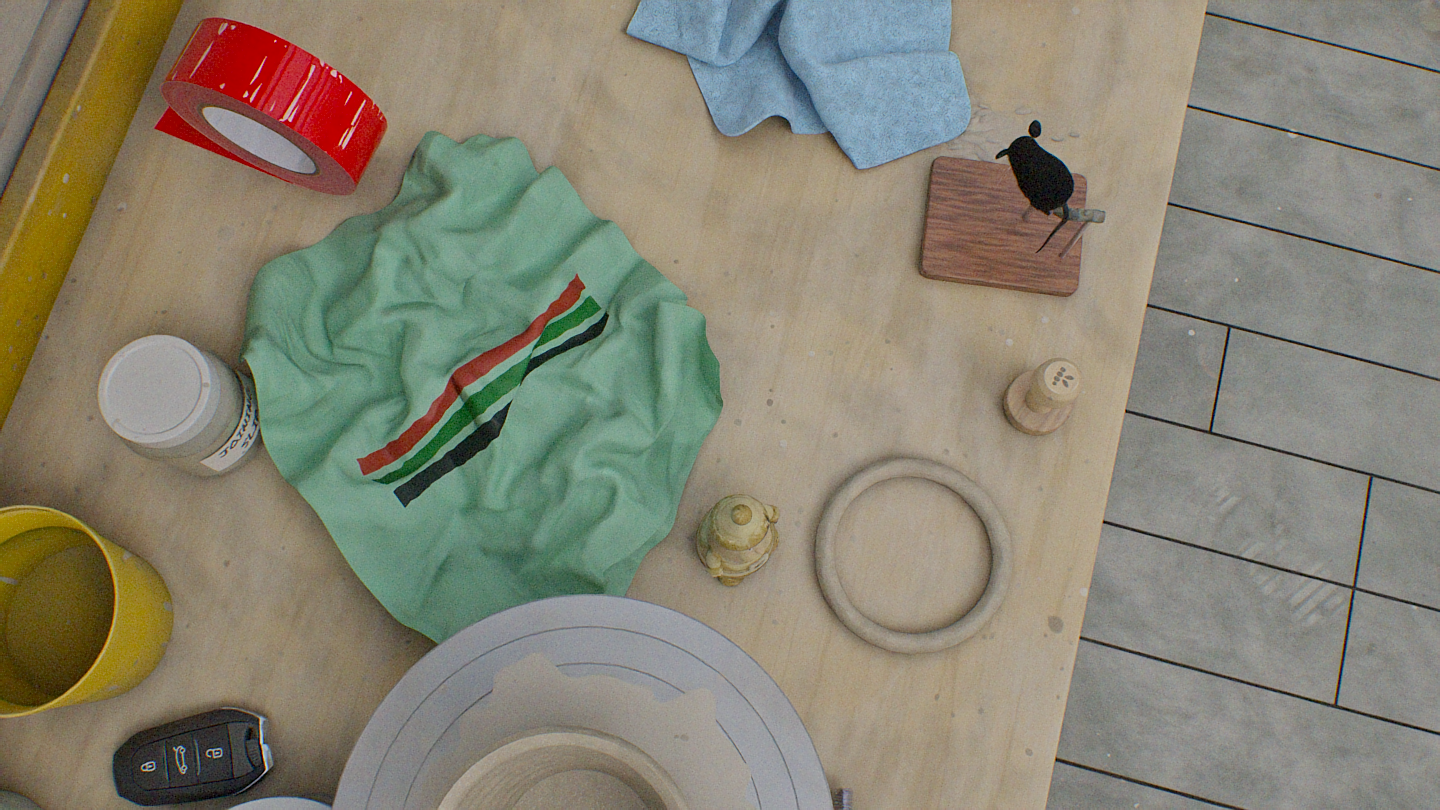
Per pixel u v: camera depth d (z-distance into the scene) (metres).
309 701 0.695
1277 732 1.545
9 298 0.706
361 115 0.699
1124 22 0.799
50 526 0.659
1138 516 1.610
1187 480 1.622
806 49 0.741
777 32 0.794
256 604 0.707
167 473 0.725
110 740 0.689
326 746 0.689
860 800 0.683
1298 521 1.609
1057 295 0.753
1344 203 1.716
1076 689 1.557
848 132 0.765
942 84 0.777
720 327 0.748
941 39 0.793
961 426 0.734
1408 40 1.778
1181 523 1.608
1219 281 1.688
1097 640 1.572
